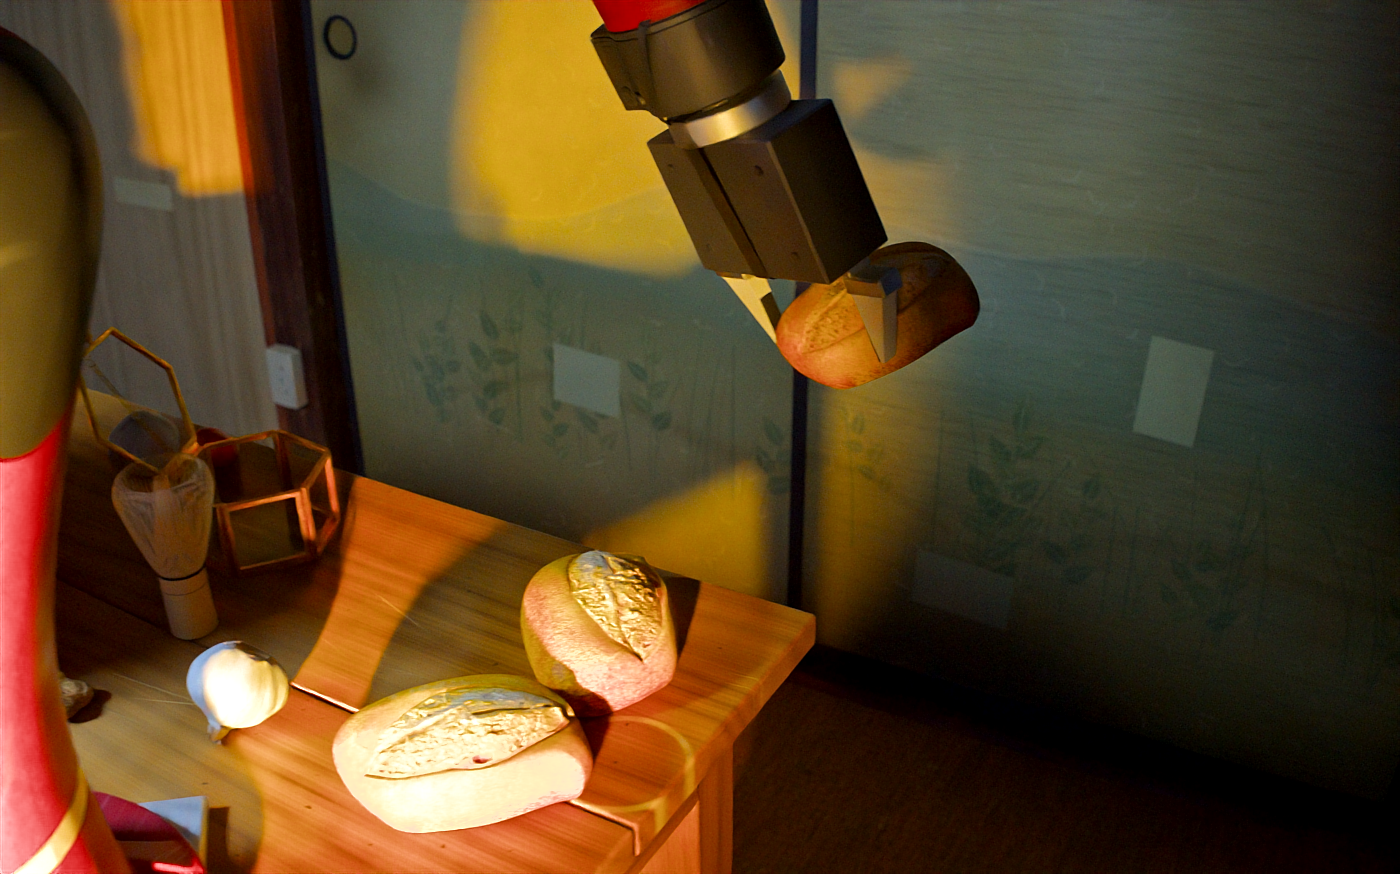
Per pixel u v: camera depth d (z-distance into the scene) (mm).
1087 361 1487
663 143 754
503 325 1934
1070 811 1596
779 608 779
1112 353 1468
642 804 632
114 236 2239
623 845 611
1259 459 1432
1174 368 1439
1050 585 1631
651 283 1777
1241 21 1252
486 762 605
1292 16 1225
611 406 1898
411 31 1795
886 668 1809
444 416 2072
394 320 2039
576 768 623
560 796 627
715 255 786
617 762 659
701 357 1788
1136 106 1341
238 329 2169
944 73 1428
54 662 462
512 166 1808
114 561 818
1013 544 1633
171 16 1952
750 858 1537
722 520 1887
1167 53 1302
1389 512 1379
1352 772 1526
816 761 1689
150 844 560
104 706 689
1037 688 1703
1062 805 1606
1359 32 1199
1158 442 1484
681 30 666
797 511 1771
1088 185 1402
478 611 776
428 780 598
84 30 2065
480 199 1859
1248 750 1586
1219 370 1414
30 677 433
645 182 1716
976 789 1637
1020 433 1566
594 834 614
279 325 2088
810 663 1870
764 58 688
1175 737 1631
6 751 427
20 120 396
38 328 394
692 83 681
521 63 1730
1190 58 1293
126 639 745
